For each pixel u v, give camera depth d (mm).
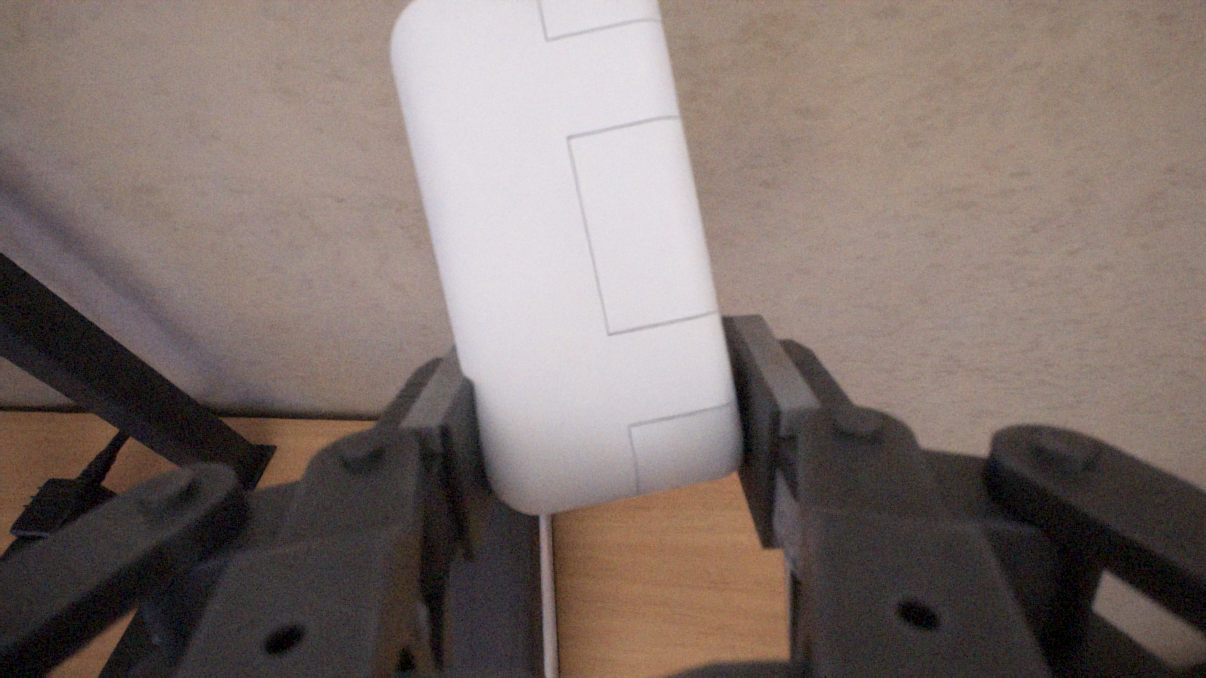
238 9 187
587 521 307
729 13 169
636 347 82
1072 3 156
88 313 343
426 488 69
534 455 84
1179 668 609
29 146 245
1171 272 220
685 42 177
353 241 265
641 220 81
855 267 238
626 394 83
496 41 80
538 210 81
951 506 60
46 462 400
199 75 208
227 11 188
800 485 60
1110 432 303
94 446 402
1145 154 186
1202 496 52
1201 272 218
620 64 80
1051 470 57
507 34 79
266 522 64
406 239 259
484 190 81
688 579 280
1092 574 57
